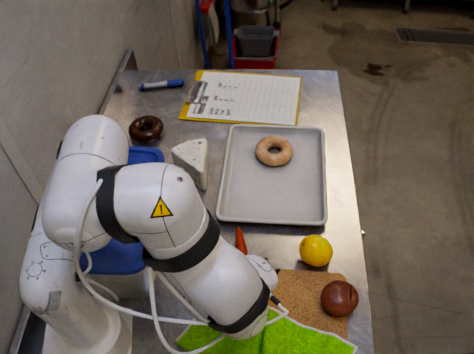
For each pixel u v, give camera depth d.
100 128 0.463
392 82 2.671
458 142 2.293
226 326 0.490
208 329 0.742
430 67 2.781
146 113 1.161
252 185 0.973
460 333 1.578
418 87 2.633
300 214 0.914
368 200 2.052
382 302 1.697
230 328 0.489
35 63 0.741
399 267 1.800
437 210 1.991
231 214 0.921
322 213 0.900
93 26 0.991
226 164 0.992
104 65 1.078
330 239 0.873
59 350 0.655
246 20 2.845
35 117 0.753
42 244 0.552
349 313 0.732
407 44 2.977
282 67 2.807
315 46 2.971
